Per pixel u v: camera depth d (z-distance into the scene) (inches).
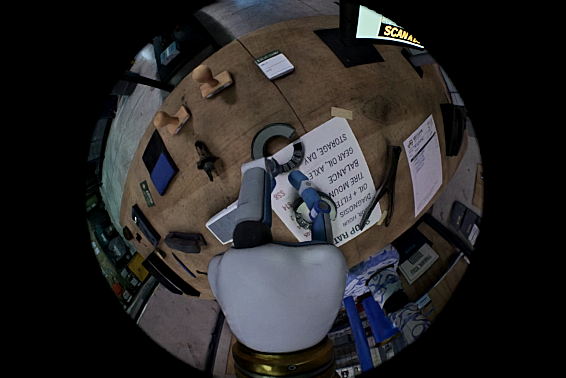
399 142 8.25
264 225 2.23
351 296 16.53
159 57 16.92
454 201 18.94
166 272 13.78
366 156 8.85
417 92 5.95
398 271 30.06
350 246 12.04
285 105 7.70
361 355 4.80
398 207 10.54
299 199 9.50
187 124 7.82
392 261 13.73
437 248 22.96
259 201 2.48
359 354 5.21
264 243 2.03
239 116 7.91
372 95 7.03
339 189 9.78
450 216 21.80
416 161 8.72
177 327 22.78
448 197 22.44
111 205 55.95
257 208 2.35
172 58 19.75
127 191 9.81
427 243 28.83
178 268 14.69
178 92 6.63
